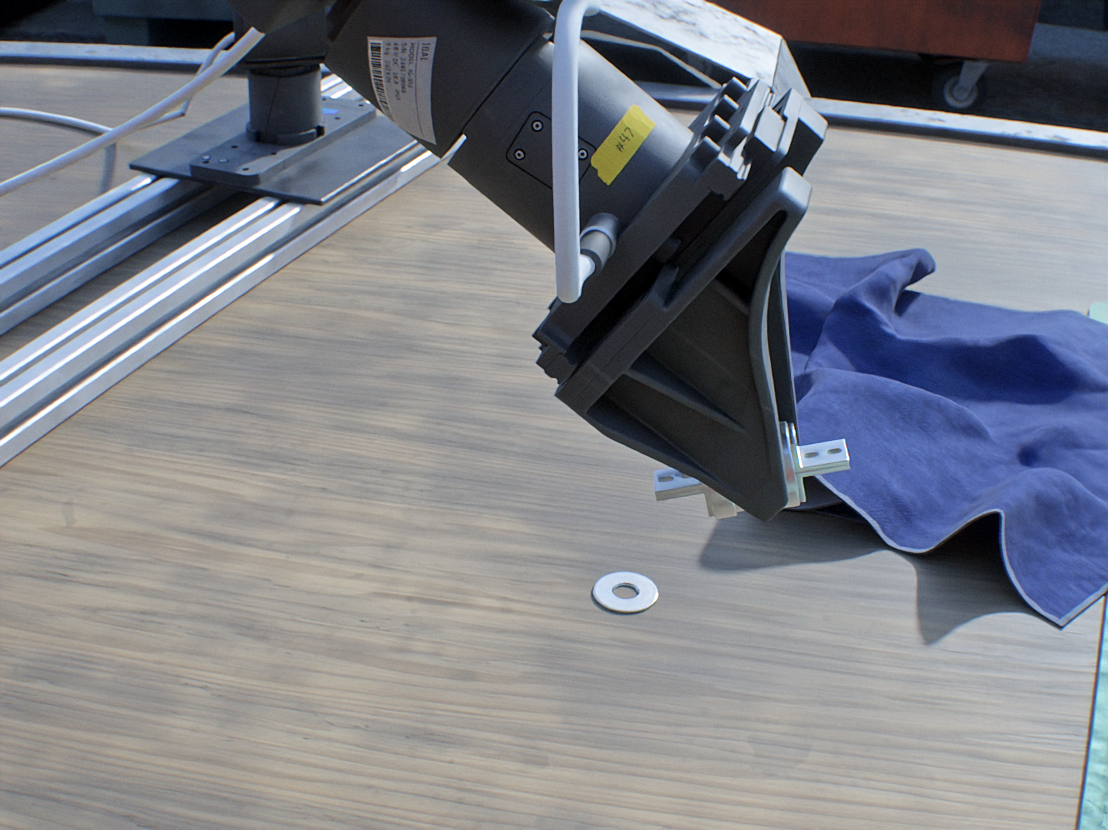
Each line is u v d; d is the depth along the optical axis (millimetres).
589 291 430
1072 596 774
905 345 959
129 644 706
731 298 423
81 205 1200
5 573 750
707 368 449
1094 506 833
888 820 627
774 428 455
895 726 682
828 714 688
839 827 623
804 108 459
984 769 657
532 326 1031
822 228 1214
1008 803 637
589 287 429
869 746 669
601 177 422
